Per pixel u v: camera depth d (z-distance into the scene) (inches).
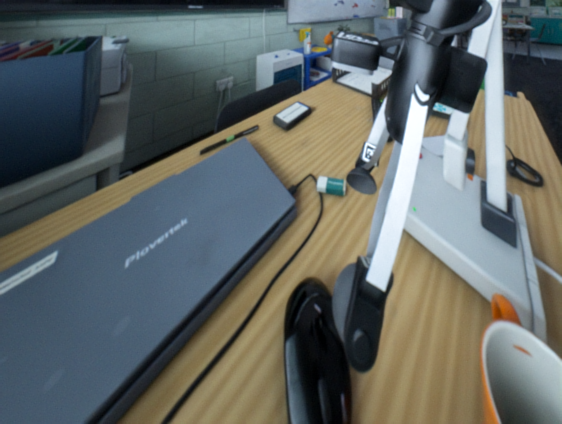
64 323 7.35
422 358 7.17
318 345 6.79
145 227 10.52
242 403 6.35
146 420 6.09
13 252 10.20
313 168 15.49
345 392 6.21
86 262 9.08
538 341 5.66
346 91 29.31
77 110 15.51
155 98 44.23
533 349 5.69
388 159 16.41
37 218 13.42
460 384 6.68
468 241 9.74
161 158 44.63
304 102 25.98
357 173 8.46
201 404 6.33
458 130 11.27
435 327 7.86
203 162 14.86
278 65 53.41
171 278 8.56
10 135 13.28
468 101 5.76
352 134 19.57
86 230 10.37
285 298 8.63
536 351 5.65
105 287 8.28
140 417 6.13
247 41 61.78
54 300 7.92
